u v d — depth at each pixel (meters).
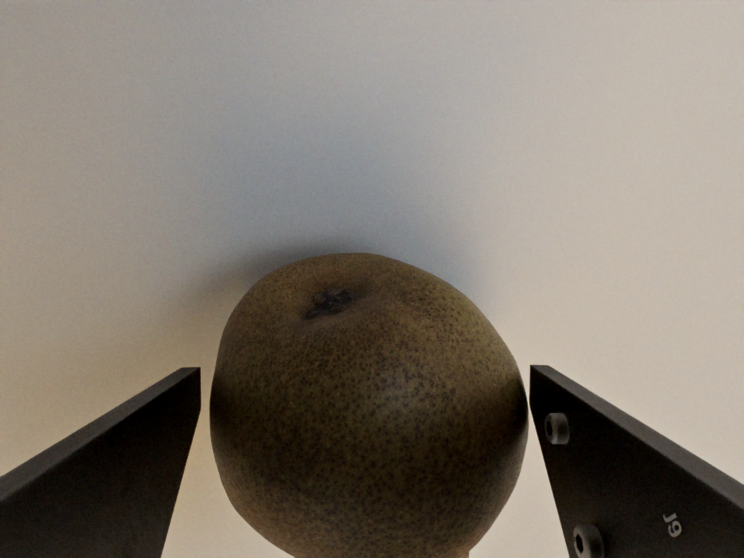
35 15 0.128
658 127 0.143
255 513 0.100
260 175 0.144
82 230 0.147
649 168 0.146
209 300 0.156
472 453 0.096
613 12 0.132
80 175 0.142
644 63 0.137
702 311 0.163
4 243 0.148
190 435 0.108
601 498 0.082
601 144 0.144
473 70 0.136
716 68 0.138
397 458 0.089
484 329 0.110
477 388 0.100
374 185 0.146
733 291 0.161
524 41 0.134
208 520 0.185
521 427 0.109
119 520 0.077
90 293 0.154
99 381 0.164
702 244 0.155
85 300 0.155
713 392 0.173
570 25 0.133
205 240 0.150
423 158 0.143
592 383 0.171
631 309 0.162
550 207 0.149
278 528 0.098
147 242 0.149
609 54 0.136
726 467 0.185
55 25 0.129
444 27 0.132
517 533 0.192
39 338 0.159
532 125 0.141
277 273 0.114
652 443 0.069
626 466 0.074
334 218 0.149
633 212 0.151
